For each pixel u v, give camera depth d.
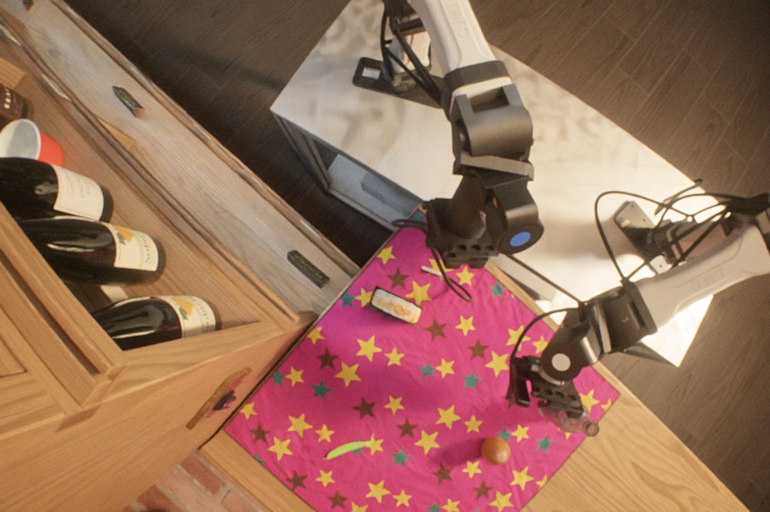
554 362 0.565
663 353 0.898
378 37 0.938
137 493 0.526
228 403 0.511
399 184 0.919
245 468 0.834
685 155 1.789
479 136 0.438
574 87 1.806
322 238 1.058
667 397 1.729
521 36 1.819
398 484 0.836
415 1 0.489
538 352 0.850
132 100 1.008
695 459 0.836
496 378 0.848
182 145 1.019
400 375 0.848
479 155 0.451
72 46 1.039
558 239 0.912
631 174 0.920
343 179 1.632
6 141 0.547
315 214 1.775
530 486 0.835
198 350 0.343
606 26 1.825
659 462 0.837
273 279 1.001
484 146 0.443
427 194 0.918
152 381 0.250
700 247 0.671
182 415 0.409
